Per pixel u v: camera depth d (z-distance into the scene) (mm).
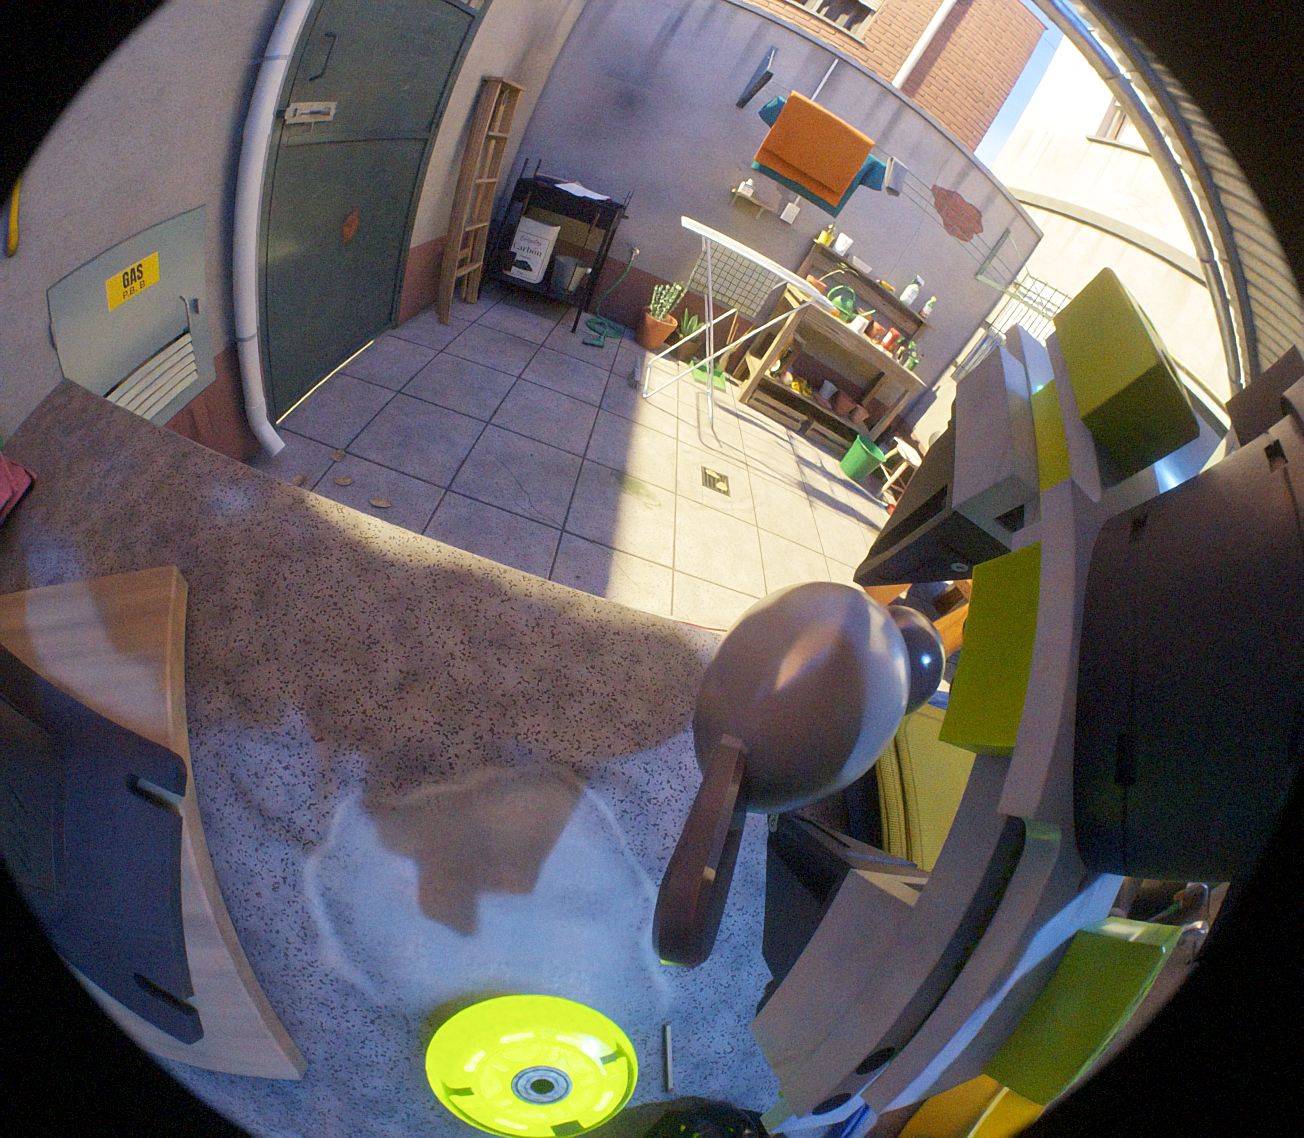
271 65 262
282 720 130
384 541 204
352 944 87
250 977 50
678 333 2734
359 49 471
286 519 184
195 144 275
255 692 130
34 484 81
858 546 2175
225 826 90
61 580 83
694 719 118
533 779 164
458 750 159
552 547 1358
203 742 104
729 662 117
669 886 52
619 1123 56
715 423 2352
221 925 57
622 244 2388
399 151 1013
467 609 202
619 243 2384
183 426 691
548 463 1598
